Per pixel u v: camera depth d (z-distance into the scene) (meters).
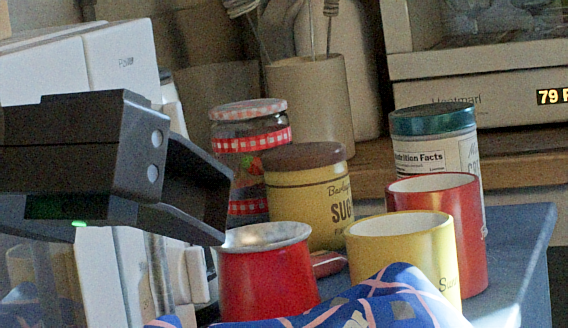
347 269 1.217
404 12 1.793
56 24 1.655
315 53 1.895
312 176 1.278
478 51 1.775
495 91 1.800
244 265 0.949
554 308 2.293
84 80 0.793
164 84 1.024
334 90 1.756
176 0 2.058
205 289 0.869
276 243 0.942
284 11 2.103
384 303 0.850
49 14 1.638
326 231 1.289
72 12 1.702
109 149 0.355
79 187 0.358
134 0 1.900
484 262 1.077
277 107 1.379
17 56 0.714
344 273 1.205
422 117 1.225
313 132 1.753
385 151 1.816
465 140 1.238
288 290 0.952
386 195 1.076
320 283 1.182
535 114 1.790
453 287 0.939
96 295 0.786
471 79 1.806
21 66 0.717
